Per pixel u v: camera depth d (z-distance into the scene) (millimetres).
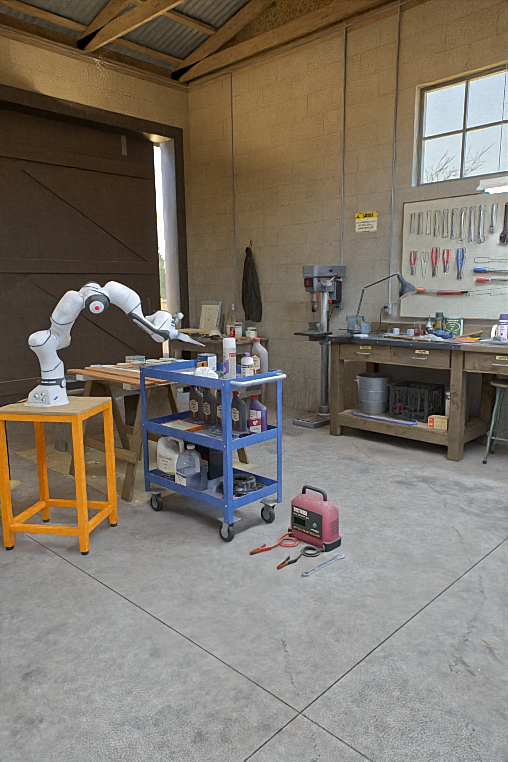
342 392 5118
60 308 2869
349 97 5391
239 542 3061
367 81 5243
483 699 1915
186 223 7075
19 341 6058
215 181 6763
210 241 6959
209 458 3414
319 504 2950
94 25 5782
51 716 1865
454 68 4699
